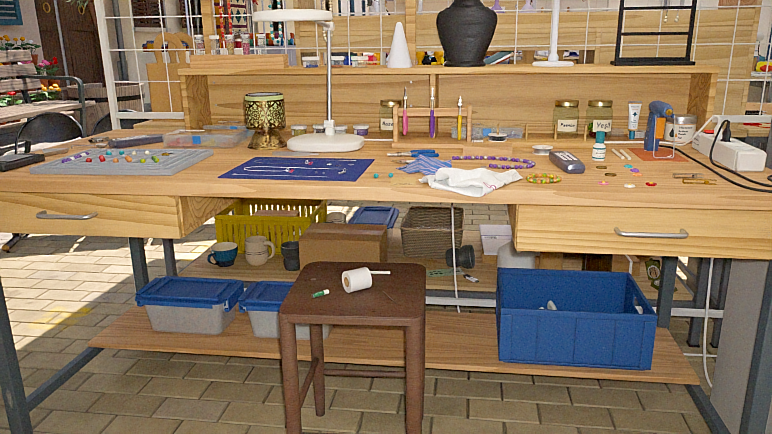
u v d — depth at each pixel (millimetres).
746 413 1254
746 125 1885
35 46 6020
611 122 1661
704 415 1488
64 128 3329
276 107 1577
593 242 1169
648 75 1705
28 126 3269
